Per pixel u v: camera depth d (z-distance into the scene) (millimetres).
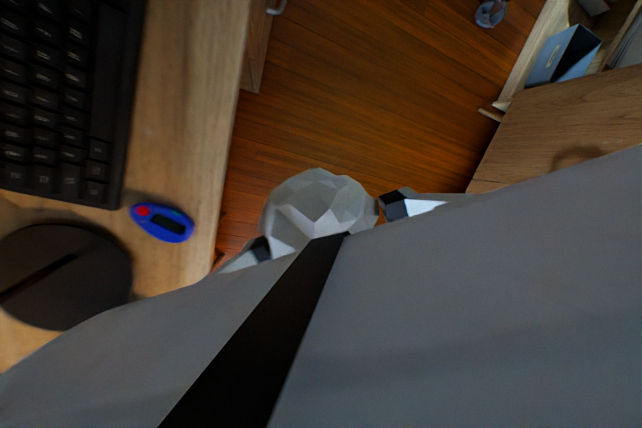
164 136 233
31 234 223
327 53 871
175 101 224
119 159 221
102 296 265
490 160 974
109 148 212
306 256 51
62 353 61
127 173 237
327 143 1004
